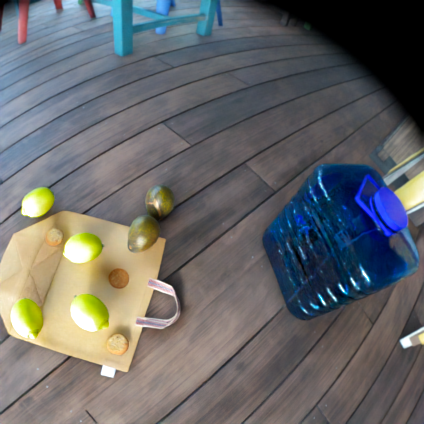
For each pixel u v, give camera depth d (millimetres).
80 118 861
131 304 724
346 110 948
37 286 729
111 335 698
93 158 821
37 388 682
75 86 906
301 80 978
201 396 683
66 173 806
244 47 1026
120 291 730
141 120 857
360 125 929
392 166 881
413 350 706
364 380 688
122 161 816
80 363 697
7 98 902
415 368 692
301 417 670
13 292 724
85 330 709
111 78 917
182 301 730
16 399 677
